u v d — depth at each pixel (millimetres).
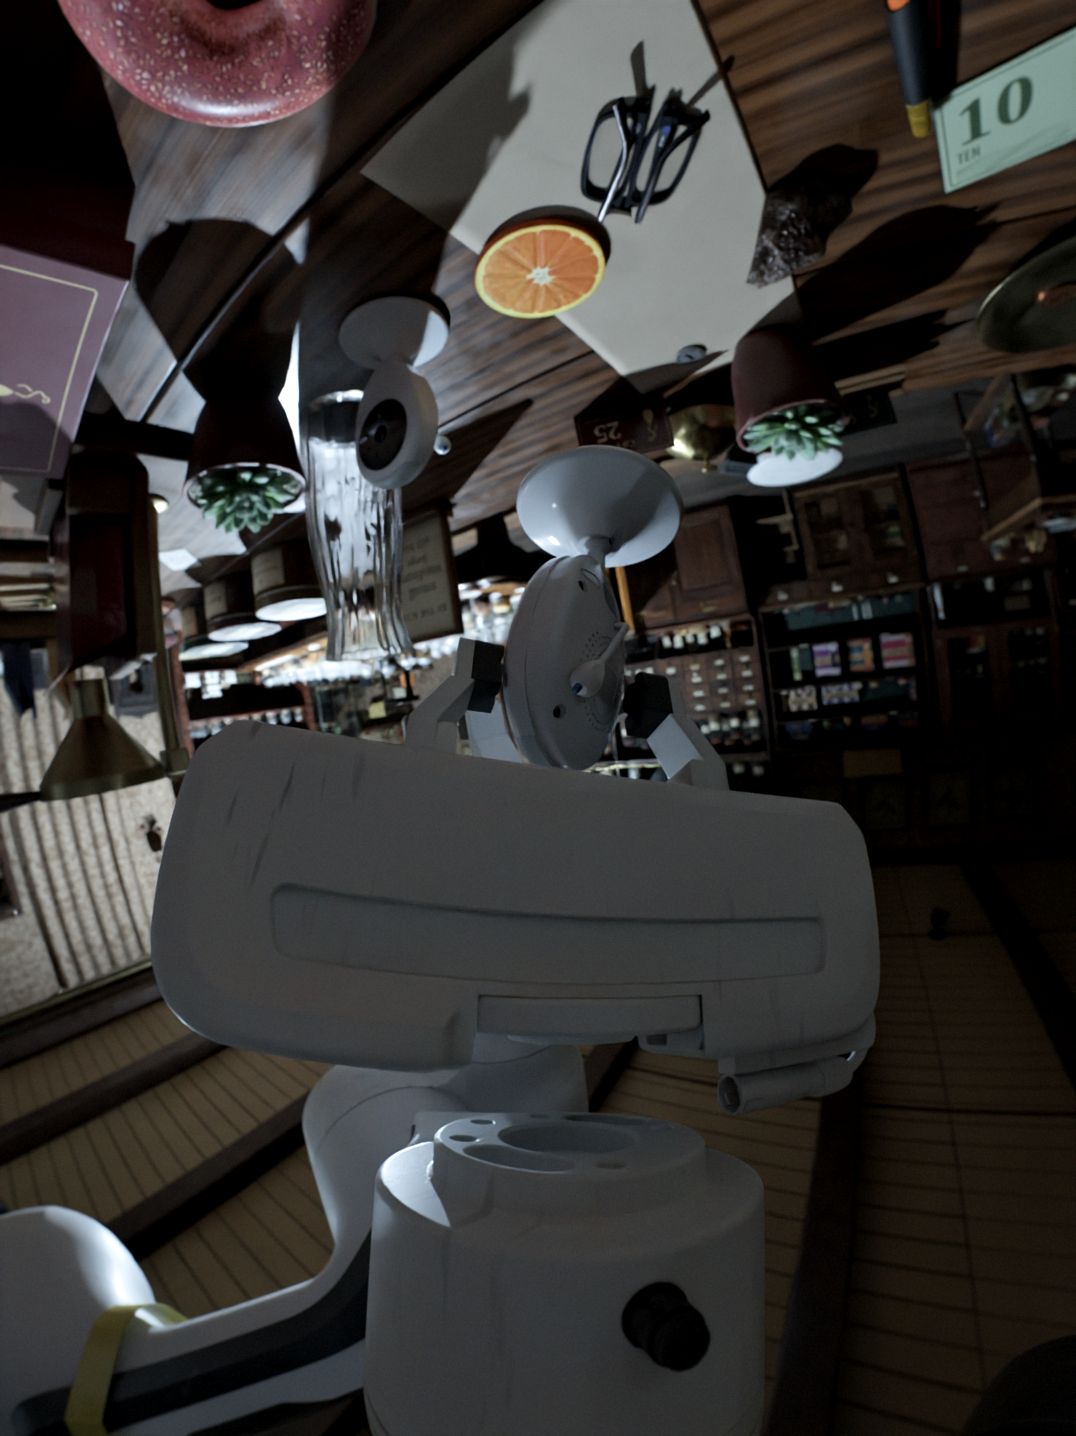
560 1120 109
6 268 95
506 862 111
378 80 108
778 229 177
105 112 88
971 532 2416
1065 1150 837
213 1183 1256
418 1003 86
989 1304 569
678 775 153
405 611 637
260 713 3887
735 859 125
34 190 91
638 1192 67
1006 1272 619
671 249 216
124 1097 1730
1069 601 2242
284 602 612
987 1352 477
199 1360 90
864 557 2853
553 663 148
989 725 2595
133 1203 1180
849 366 308
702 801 132
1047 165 115
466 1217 64
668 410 397
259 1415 86
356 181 153
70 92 76
